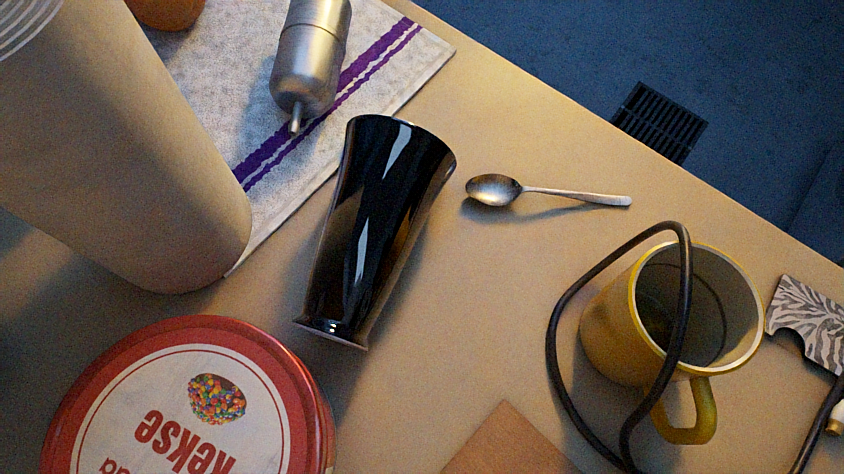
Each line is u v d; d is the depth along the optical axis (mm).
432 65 457
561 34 1648
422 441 344
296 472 270
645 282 362
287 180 409
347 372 359
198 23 467
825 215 1241
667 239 404
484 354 366
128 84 217
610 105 1550
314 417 280
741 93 1583
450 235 400
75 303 371
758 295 288
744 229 410
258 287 380
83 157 215
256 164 414
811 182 1471
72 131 202
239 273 383
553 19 1671
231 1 478
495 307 379
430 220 404
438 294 382
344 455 339
